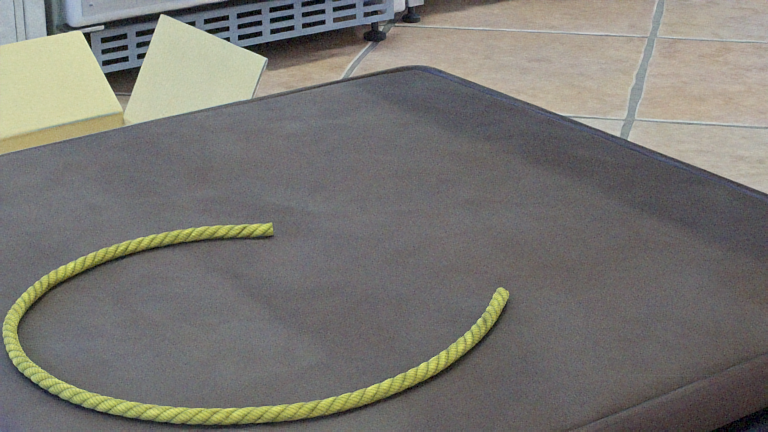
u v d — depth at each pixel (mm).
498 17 2867
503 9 2919
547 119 833
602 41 2713
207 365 578
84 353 586
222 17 2640
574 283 630
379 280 644
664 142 2232
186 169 772
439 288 634
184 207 725
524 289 629
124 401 544
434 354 583
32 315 623
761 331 600
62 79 1871
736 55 2626
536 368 572
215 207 726
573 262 646
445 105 853
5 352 591
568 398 555
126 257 674
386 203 719
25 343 595
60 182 749
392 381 555
